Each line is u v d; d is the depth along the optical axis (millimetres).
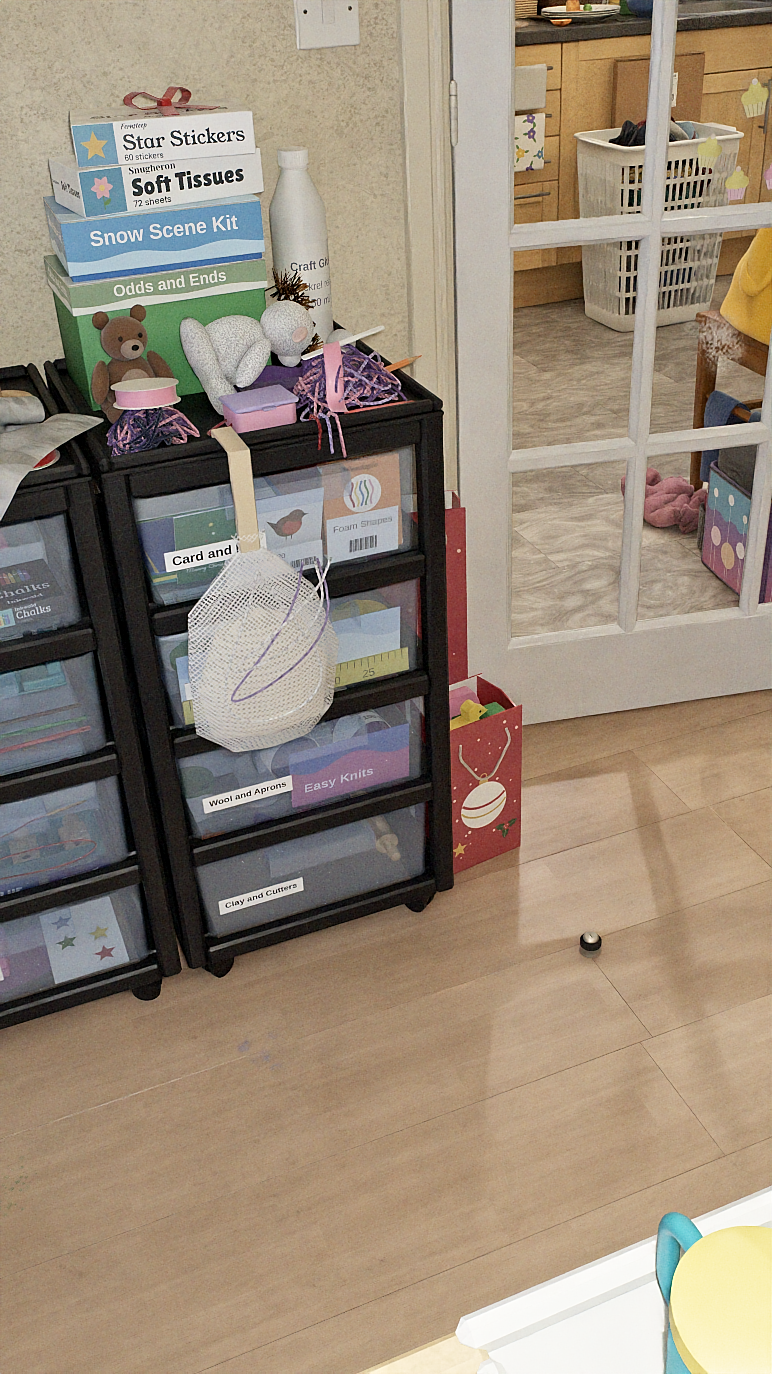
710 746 2211
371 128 1682
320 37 1594
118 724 1489
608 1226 1427
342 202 1715
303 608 1438
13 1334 1348
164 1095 1611
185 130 1392
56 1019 1730
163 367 1459
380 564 1525
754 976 1743
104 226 1410
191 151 1404
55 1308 1371
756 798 2080
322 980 1771
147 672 1470
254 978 1780
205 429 1436
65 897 1581
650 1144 1518
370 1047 1664
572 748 2224
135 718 1500
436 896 1910
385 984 1760
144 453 1343
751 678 2324
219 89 1587
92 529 1359
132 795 1546
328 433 1411
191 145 1401
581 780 2143
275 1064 1647
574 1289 554
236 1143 1544
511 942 1819
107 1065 1657
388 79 1660
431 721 1676
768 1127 1531
